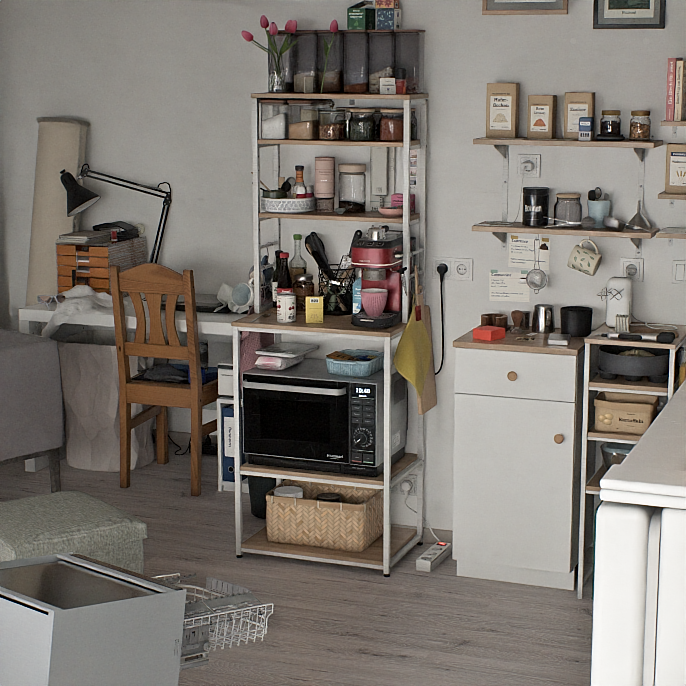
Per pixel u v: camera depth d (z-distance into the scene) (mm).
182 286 6156
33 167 7193
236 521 5537
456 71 5370
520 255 5405
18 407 5789
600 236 5109
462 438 5204
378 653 4684
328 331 5266
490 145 5374
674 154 5024
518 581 5289
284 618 4973
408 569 5440
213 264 6943
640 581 1422
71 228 6915
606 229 5159
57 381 5906
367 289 5339
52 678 3345
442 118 5420
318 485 5735
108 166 7047
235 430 5471
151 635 3562
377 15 5324
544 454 5108
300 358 5566
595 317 5349
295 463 5409
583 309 5282
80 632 3391
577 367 5034
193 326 6179
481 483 5209
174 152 6912
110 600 3506
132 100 6941
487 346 5102
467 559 5278
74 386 6679
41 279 6898
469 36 5331
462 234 5470
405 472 5465
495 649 4715
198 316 6373
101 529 4546
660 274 5240
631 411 4977
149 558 5559
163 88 6874
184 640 3688
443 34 5363
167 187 6957
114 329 6981
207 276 6965
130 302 6726
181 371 6466
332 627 4895
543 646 4738
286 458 5534
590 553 5500
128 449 6432
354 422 5299
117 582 3677
